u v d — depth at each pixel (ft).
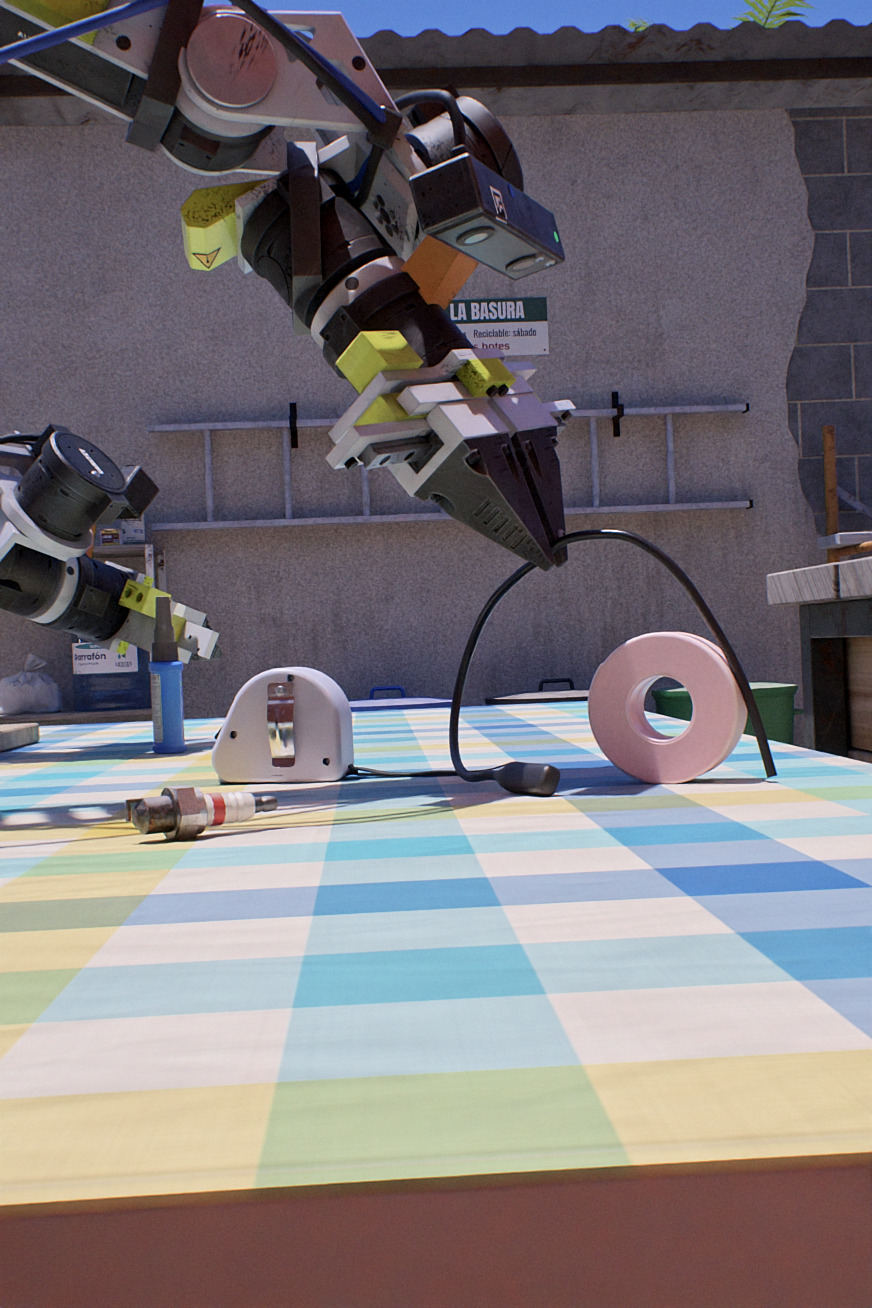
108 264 17.013
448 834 1.742
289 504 16.961
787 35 16.853
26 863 1.655
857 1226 0.634
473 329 17.248
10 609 3.462
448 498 2.225
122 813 2.142
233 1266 0.622
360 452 2.085
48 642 17.016
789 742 16.229
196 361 17.081
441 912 1.238
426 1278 0.626
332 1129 0.692
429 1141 0.670
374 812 2.008
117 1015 0.932
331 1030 0.871
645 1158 0.636
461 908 1.252
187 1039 0.866
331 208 2.323
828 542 16.630
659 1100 0.714
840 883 1.296
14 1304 0.618
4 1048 0.865
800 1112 0.688
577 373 17.338
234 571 17.130
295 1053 0.825
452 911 1.240
